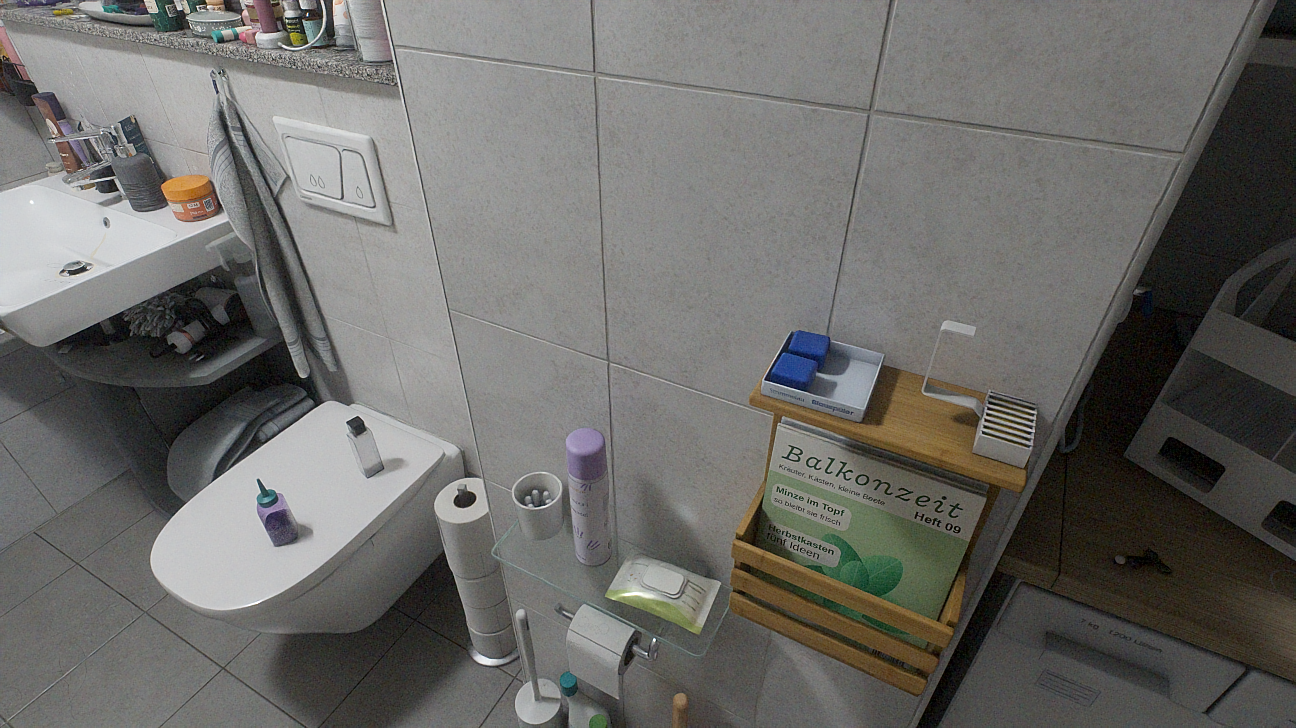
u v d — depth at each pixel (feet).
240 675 5.080
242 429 5.197
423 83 2.410
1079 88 1.503
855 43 1.671
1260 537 2.385
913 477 2.157
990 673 2.877
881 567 2.364
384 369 5.031
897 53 1.639
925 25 1.580
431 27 2.263
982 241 1.775
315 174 4.113
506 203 2.525
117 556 5.955
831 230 1.962
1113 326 1.741
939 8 1.549
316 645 5.268
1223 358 2.312
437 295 4.242
